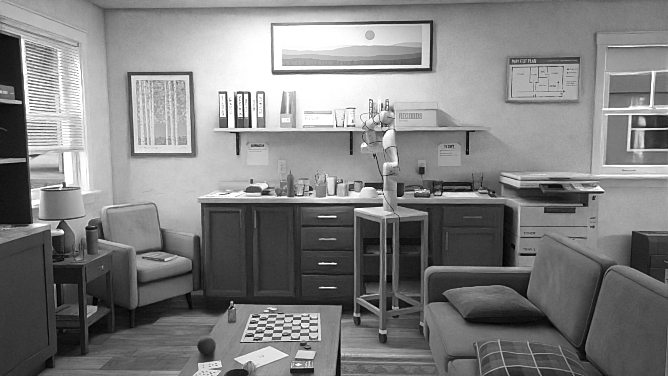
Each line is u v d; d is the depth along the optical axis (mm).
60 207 3288
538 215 3757
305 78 4395
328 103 4406
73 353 3291
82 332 3255
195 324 3776
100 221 3971
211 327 3715
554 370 1802
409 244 4460
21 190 2987
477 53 4305
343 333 3590
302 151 4457
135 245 4006
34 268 2883
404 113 4112
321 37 4337
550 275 2605
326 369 2020
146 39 4431
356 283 3701
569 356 1921
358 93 4385
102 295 3821
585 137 4327
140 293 3685
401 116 4116
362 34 4318
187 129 4469
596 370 2034
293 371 1988
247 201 3893
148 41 4432
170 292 3881
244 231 3941
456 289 2786
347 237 3904
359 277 3708
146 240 4079
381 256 3357
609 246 4404
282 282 3973
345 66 4350
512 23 4268
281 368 2030
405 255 4133
